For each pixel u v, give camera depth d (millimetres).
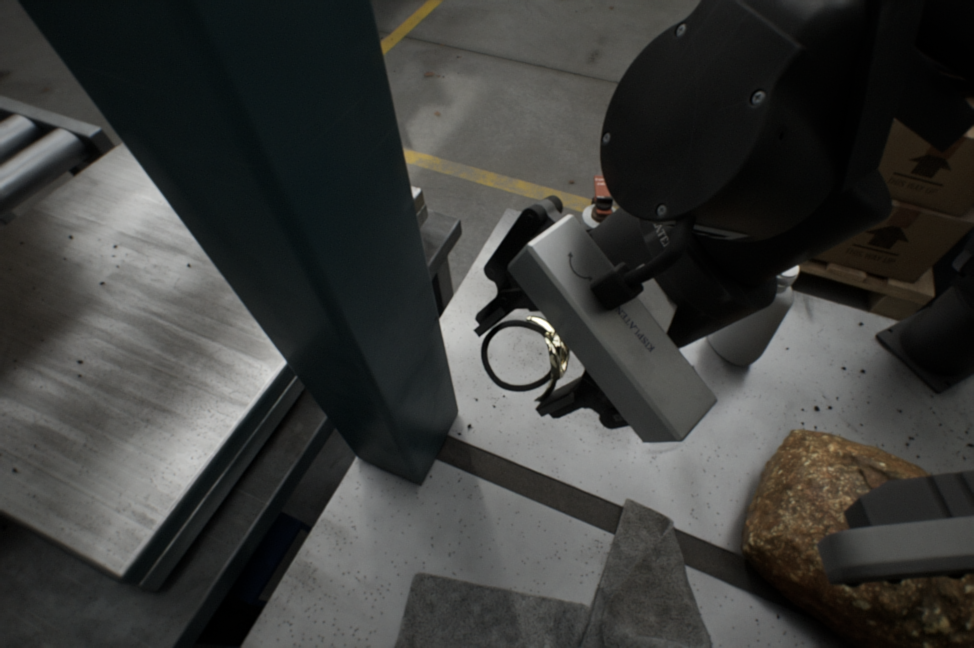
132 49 139
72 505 437
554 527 425
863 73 126
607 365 184
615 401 195
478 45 2508
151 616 457
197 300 566
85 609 461
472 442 469
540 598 391
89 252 608
